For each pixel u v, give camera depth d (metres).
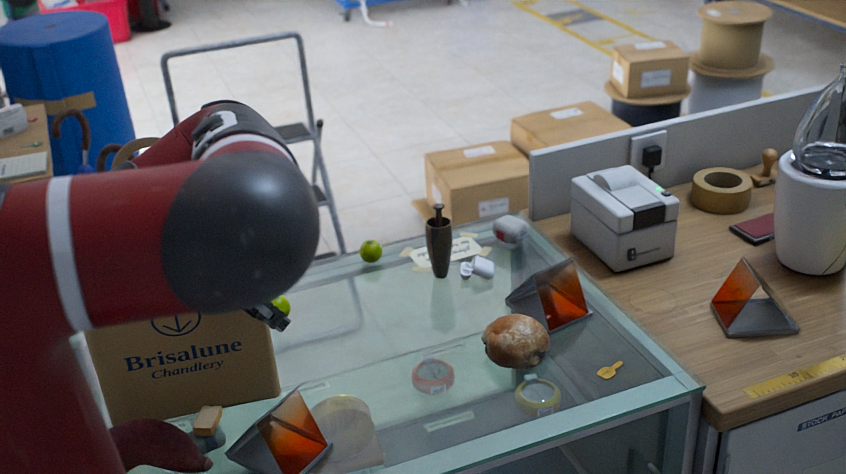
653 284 1.633
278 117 4.806
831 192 1.510
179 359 1.299
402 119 4.696
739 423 1.362
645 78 3.688
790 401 1.385
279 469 1.242
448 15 6.196
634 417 1.326
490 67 5.285
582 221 1.729
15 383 0.579
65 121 2.828
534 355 1.398
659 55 3.693
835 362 1.420
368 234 3.697
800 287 1.600
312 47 5.764
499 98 4.872
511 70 5.224
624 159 1.859
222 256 0.578
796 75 4.930
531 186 1.810
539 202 1.828
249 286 0.595
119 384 1.295
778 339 1.478
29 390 0.586
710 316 1.541
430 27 5.989
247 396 1.359
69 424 0.616
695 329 1.512
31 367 0.582
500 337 1.393
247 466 1.244
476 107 4.781
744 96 3.864
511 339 1.381
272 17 6.372
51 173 2.027
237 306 0.611
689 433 1.394
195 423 1.311
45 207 0.569
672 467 1.456
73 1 5.961
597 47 5.481
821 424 1.450
